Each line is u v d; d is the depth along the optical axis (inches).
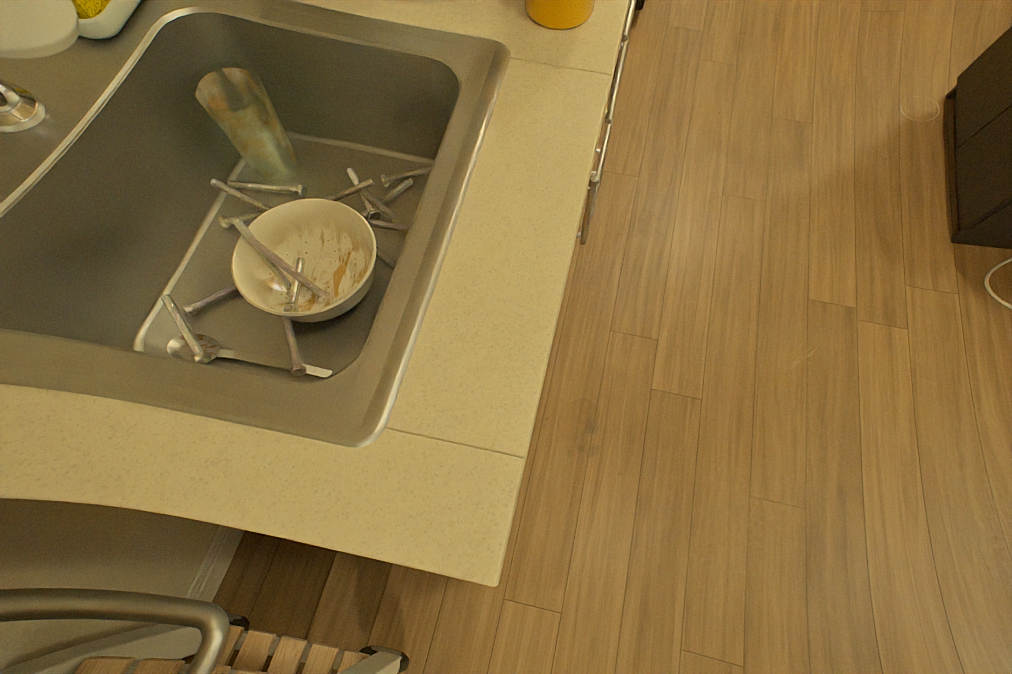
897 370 56.05
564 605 46.58
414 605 46.38
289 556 47.78
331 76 25.29
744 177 65.98
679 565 48.05
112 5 22.51
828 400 54.58
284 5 24.02
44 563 32.07
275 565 47.48
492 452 16.41
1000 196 56.99
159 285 24.73
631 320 57.80
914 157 67.51
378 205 26.17
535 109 22.18
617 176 65.74
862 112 70.47
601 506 49.91
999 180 57.78
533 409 16.99
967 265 61.30
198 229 26.24
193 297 24.95
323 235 25.47
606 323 57.59
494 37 23.82
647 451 52.06
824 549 48.89
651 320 57.84
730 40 75.63
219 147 26.73
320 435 16.40
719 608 46.76
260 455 16.27
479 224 19.83
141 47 22.77
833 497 50.74
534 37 23.87
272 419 16.55
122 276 23.02
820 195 65.04
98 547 34.62
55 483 15.94
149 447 16.32
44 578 32.42
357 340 24.23
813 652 45.73
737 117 69.91
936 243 62.46
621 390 54.52
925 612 47.32
